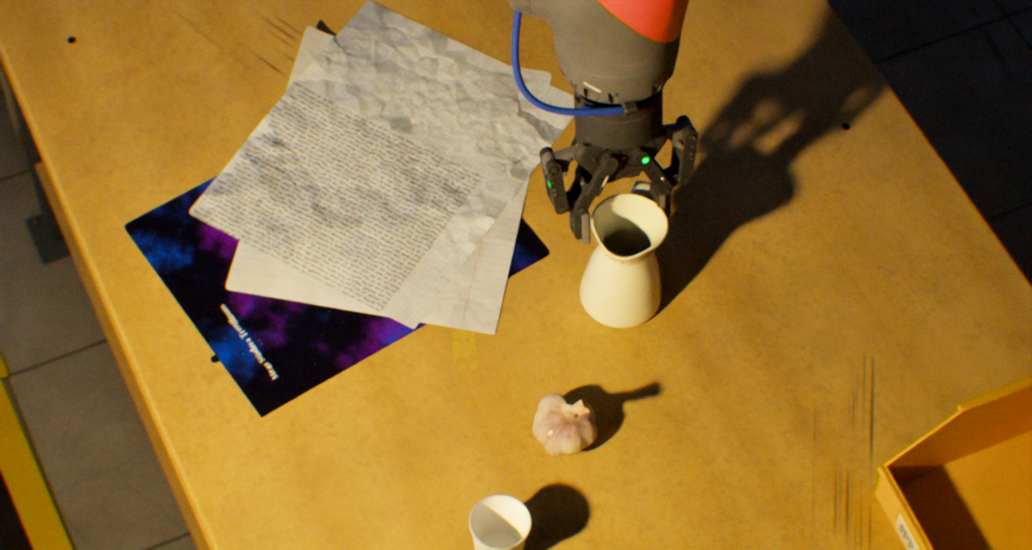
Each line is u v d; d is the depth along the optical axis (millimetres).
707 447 1868
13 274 2976
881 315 1955
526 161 2038
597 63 1702
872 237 2005
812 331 1942
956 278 1982
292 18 2132
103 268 1950
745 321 1945
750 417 1887
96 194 1998
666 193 1864
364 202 2001
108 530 2752
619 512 1827
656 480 1847
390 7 2145
